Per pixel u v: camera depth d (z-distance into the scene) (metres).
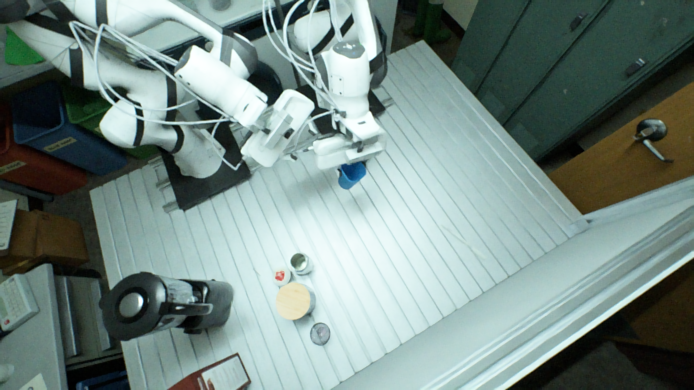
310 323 0.918
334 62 0.562
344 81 0.571
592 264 0.620
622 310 1.393
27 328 1.037
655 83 1.378
